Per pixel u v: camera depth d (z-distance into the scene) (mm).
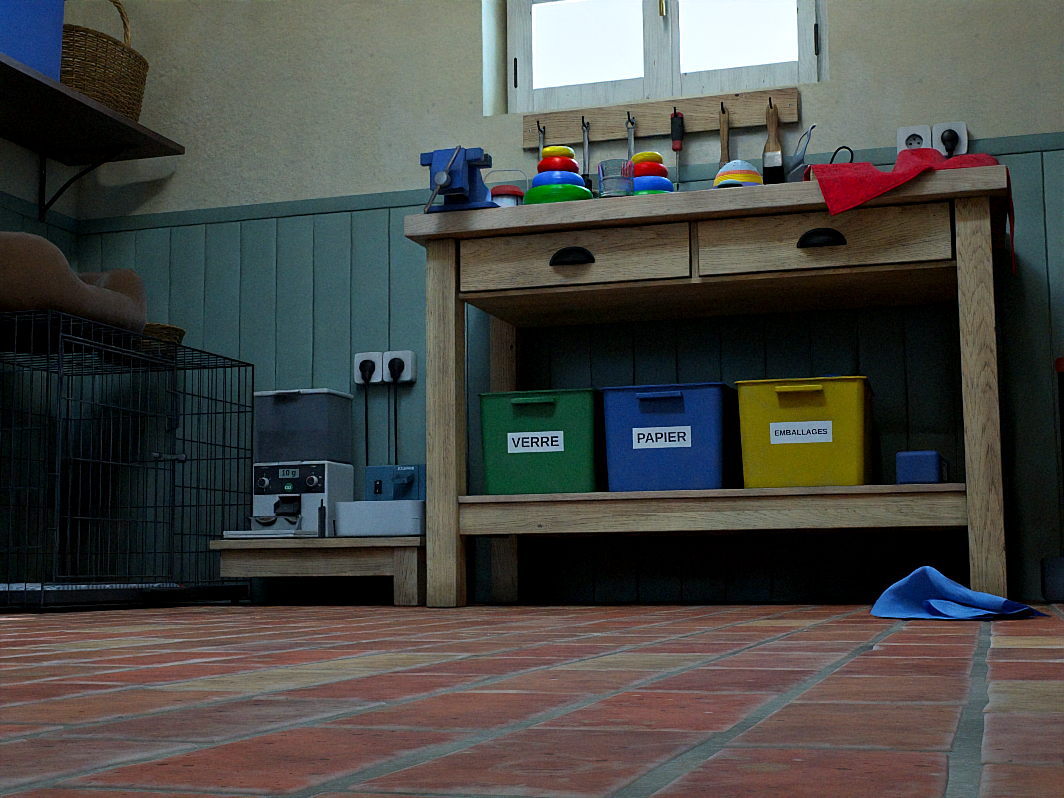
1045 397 3498
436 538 3315
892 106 3682
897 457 3141
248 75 4229
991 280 3020
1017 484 3496
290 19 4209
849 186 3067
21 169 4100
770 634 1824
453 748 703
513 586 3720
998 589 2955
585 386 3833
